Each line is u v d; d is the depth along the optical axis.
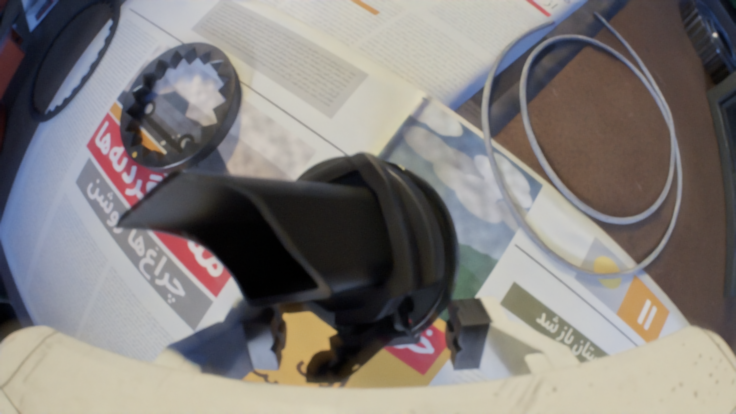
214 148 0.187
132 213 0.063
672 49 0.214
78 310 0.170
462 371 0.169
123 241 0.180
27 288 0.170
